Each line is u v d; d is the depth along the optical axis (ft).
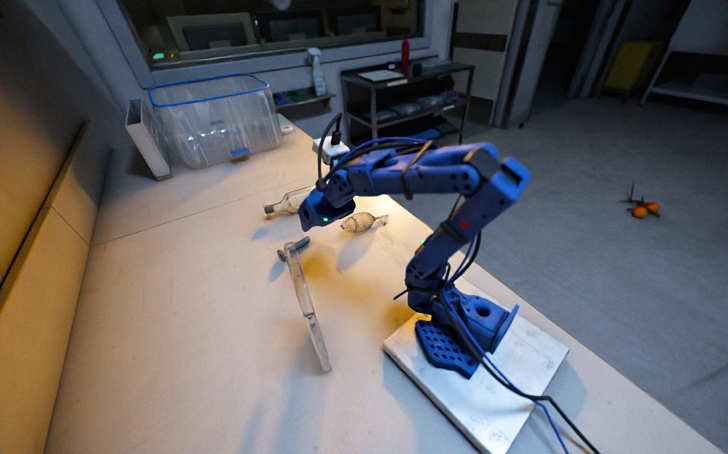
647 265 5.365
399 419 1.022
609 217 6.527
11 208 1.425
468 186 0.728
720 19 9.910
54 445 0.999
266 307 1.420
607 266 5.381
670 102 12.760
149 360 1.228
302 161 2.706
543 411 1.025
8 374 0.977
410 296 1.161
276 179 2.448
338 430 1.003
